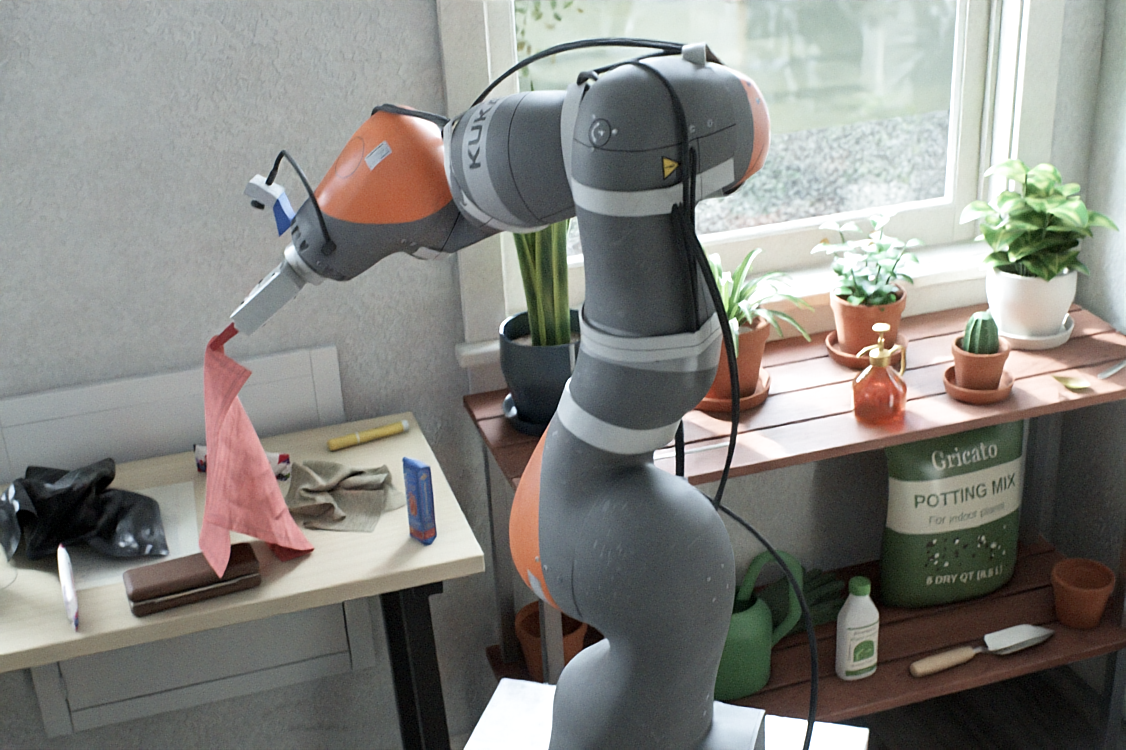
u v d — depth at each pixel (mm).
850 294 2396
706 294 1416
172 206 2102
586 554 1454
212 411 1768
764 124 1420
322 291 2220
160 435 2214
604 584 1449
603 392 1434
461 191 1526
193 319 2177
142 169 2069
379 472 2081
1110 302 2558
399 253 2233
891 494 2484
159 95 2036
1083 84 2480
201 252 2141
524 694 1902
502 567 2407
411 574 1908
